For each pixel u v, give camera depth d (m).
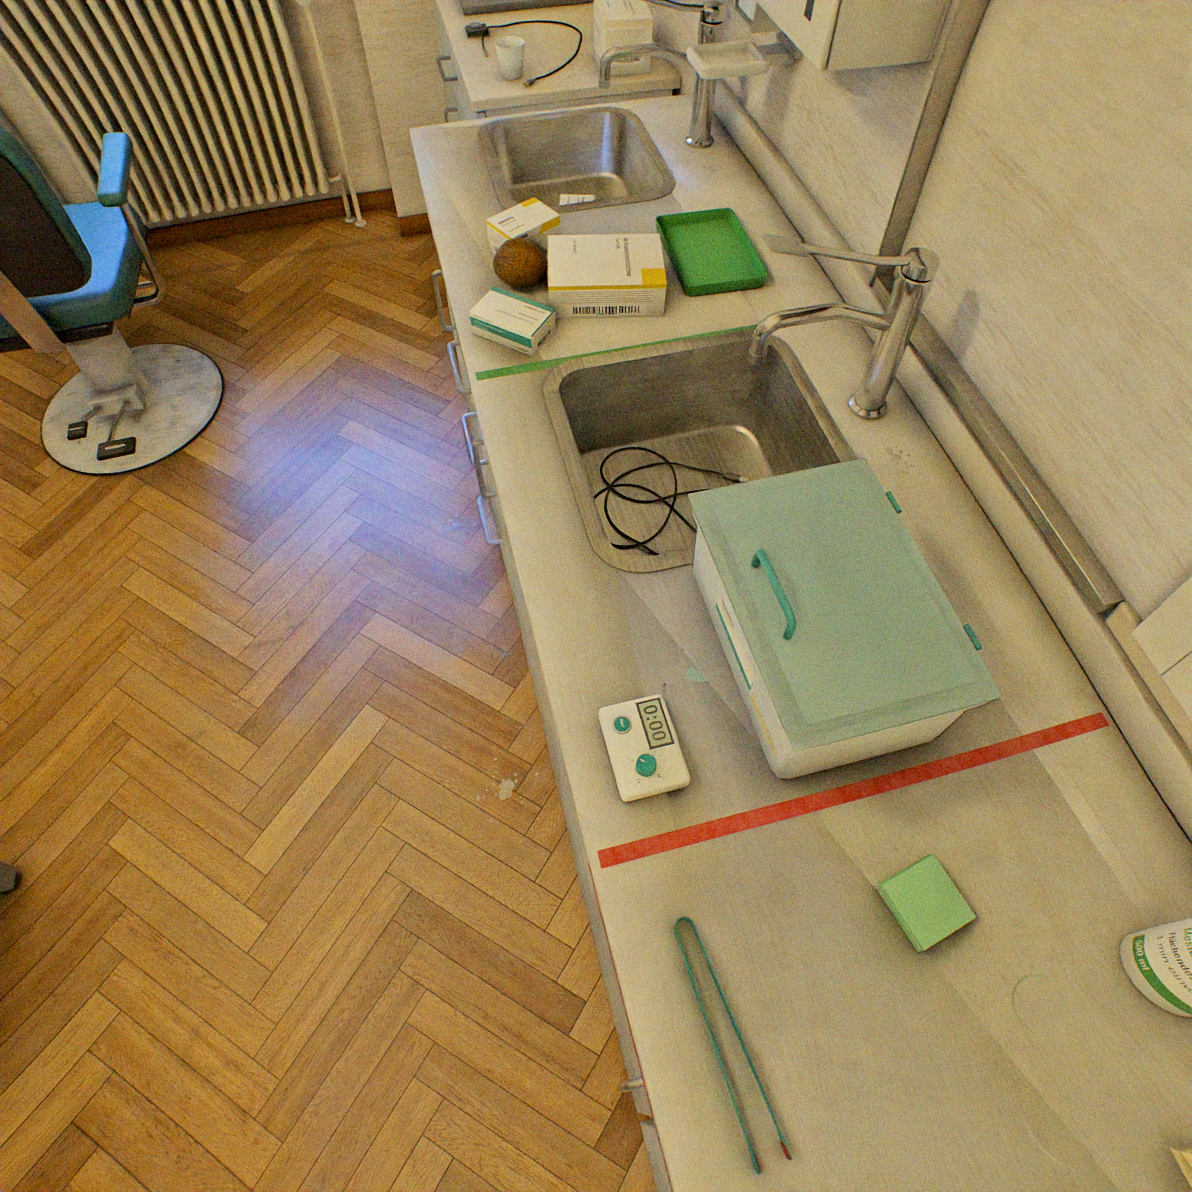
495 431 1.130
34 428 2.360
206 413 2.367
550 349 1.224
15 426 2.364
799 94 1.317
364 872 1.670
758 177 1.493
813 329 1.255
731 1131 0.679
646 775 0.824
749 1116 0.686
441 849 1.698
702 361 1.249
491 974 1.566
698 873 0.802
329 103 2.547
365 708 1.874
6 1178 1.404
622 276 1.226
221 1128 1.414
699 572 0.961
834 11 0.906
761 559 0.812
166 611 2.012
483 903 1.640
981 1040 0.718
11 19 2.256
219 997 1.530
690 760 0.867
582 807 0.837
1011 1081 0.701
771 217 1.421
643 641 0.947
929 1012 0.732
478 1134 1.414
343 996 1.538
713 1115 0.686
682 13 1.716
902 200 1.073
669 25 1.805
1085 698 0.910
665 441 1.354
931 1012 0.732
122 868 1.662
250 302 2.678
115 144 1.882
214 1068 1.463
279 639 1.972
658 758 0.842
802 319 0.979
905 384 1.174
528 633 1.498
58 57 2.313
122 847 1.686
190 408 2.369
